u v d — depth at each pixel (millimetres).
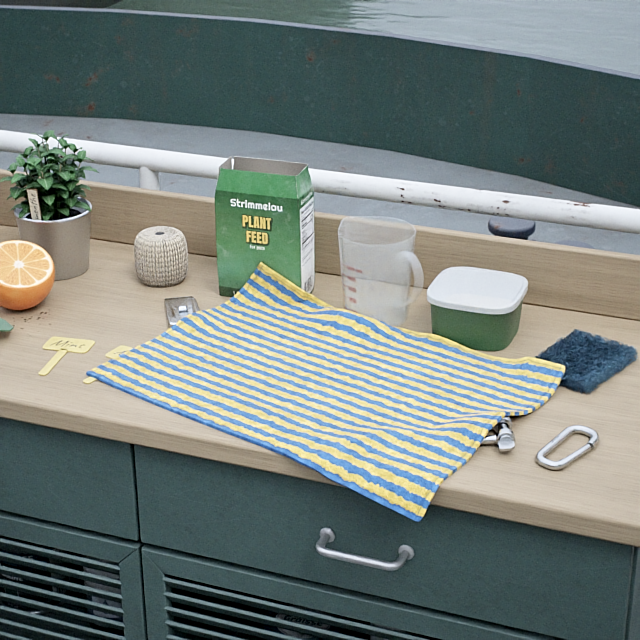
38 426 1741
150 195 2114
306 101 5262
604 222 1909
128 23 5387
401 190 2004
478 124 4945
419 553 1604
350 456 1582
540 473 1557
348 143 5255
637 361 1799
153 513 1729
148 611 1799
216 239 1954
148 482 1712
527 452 1598
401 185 2007
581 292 1919
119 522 1756
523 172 4915
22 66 5543
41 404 1709
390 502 1540
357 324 1862
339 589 1682
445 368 1776
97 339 1868
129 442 1678
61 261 2028
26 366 1799
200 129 5441
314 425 1648
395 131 5146
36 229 2002
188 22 5309
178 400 1706
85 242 2045
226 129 5439
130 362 1793
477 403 1693
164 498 1713
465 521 1563
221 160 2103
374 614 1664
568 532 1502
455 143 5025
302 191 1901
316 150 5203
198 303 1969
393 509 1538
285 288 1945
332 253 2038
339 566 1655
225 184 1917
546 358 1779
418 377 1755
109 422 1676
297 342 1846
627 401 1704
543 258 1920
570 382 1729
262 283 1953
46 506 1791
